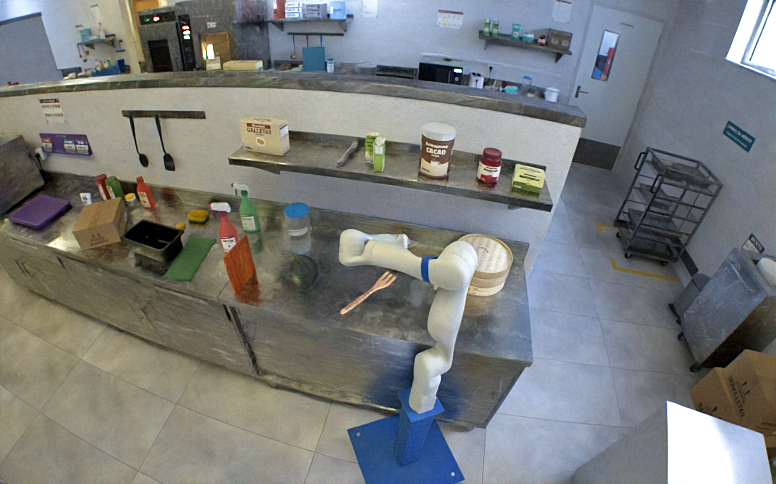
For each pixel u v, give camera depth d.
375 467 1.680
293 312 1.394
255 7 3.869
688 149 2.933
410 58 4.265
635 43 3.430
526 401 1.993
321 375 1.756
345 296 1.473
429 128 1.252
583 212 3.643
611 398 1.974
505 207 1.554
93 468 1.486
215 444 1.714
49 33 4.851
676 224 3.056
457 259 0.816
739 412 1.491
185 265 1.557
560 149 1.328
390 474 1.653
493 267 1.438
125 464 1.542
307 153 1.450
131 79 1.537
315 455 1.725
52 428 1.603
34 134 1.932
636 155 4.032
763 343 1.684
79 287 1.877
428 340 1.317
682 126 3.044
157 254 1.526
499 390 1.402
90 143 1.864
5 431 1.515
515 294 1.508
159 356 2.107
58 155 2.003
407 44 4.160
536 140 1.333
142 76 1.569
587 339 2.347
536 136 1.323
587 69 3.795
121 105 1.642
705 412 1.749
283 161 1.391
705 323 1.963
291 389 2.025
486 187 1.292
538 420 1.892
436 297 0.966
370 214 1.746
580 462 1.674
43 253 1.758
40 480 1.364
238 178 1.785
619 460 1.238
